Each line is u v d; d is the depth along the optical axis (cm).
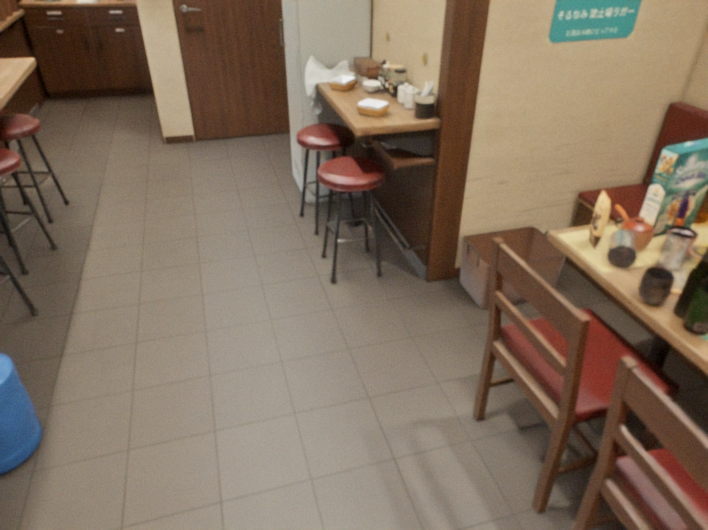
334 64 319.9
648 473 121.6
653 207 176.7
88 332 250.7
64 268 295.0
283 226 336.4
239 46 429.8
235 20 419.6
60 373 228.7
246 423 206.7
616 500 138.0
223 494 181.9
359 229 334.0
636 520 132.9
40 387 222.1
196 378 226.4
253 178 396.6
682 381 227.9
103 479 186.7
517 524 174.1
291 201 365.6
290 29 317.6
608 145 273.7
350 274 292.2
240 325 255.5
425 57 250.9
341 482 185.8
